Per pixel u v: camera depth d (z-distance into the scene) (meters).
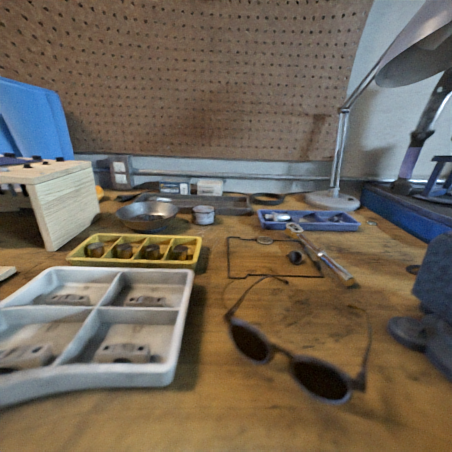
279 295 0.352
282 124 0.774
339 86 0.734
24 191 0.556
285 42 0.689
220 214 0.647
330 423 0.205
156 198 0.706
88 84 0.724
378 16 0.698
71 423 0.203
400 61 0.506
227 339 0.277
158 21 0.669
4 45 0.703
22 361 0.232
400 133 0.811
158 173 0.833
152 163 0.838
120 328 0.281
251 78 0.723
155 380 0.218
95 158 0.829
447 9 0.402
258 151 0.806
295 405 0.214
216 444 0.188
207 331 0.287
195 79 0.722
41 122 0.656
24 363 0.233
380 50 0.723
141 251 0.426
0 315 0.277
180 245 0.428
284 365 0.250
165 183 0.763
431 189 0.700
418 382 0.245
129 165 0.809
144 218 0.544
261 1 0.657
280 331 0.291
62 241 0.460
